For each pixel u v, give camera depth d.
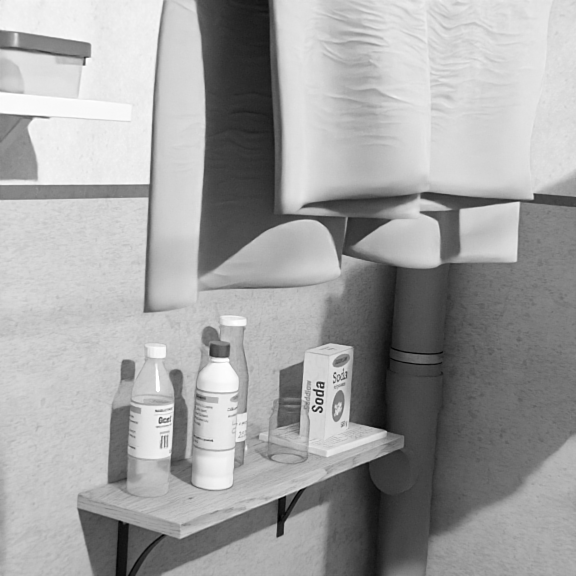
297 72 0.710
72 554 1.839
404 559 2.560
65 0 1.689
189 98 0.674
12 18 1.611
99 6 1.748
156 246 0.663
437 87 0.906
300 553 2.425
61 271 1.743
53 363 1.752
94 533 1.876
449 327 2.602
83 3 1.720
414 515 2.551
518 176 0.965
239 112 0.745
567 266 2.450
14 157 1.641
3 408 1.679
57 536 1.805
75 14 1.709
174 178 0.668
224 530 2.182
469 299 2.572
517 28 0.960
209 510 1.789
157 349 1.816
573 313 2.450
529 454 2.523
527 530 2.538
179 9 0.660
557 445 2.488
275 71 0.688
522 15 0.965
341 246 0.826
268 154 0.761
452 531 2.633
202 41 0.682
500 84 0.950
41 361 1.731
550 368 2.485
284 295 2.259
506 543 2.566
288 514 2.338
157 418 1.813
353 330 2.502
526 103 0.969
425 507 2.563
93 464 1.854
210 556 2.154
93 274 1.802
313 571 2.479
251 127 0.752
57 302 1.744
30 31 1.641
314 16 0.747
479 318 2.563
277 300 2.241
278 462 2.065
